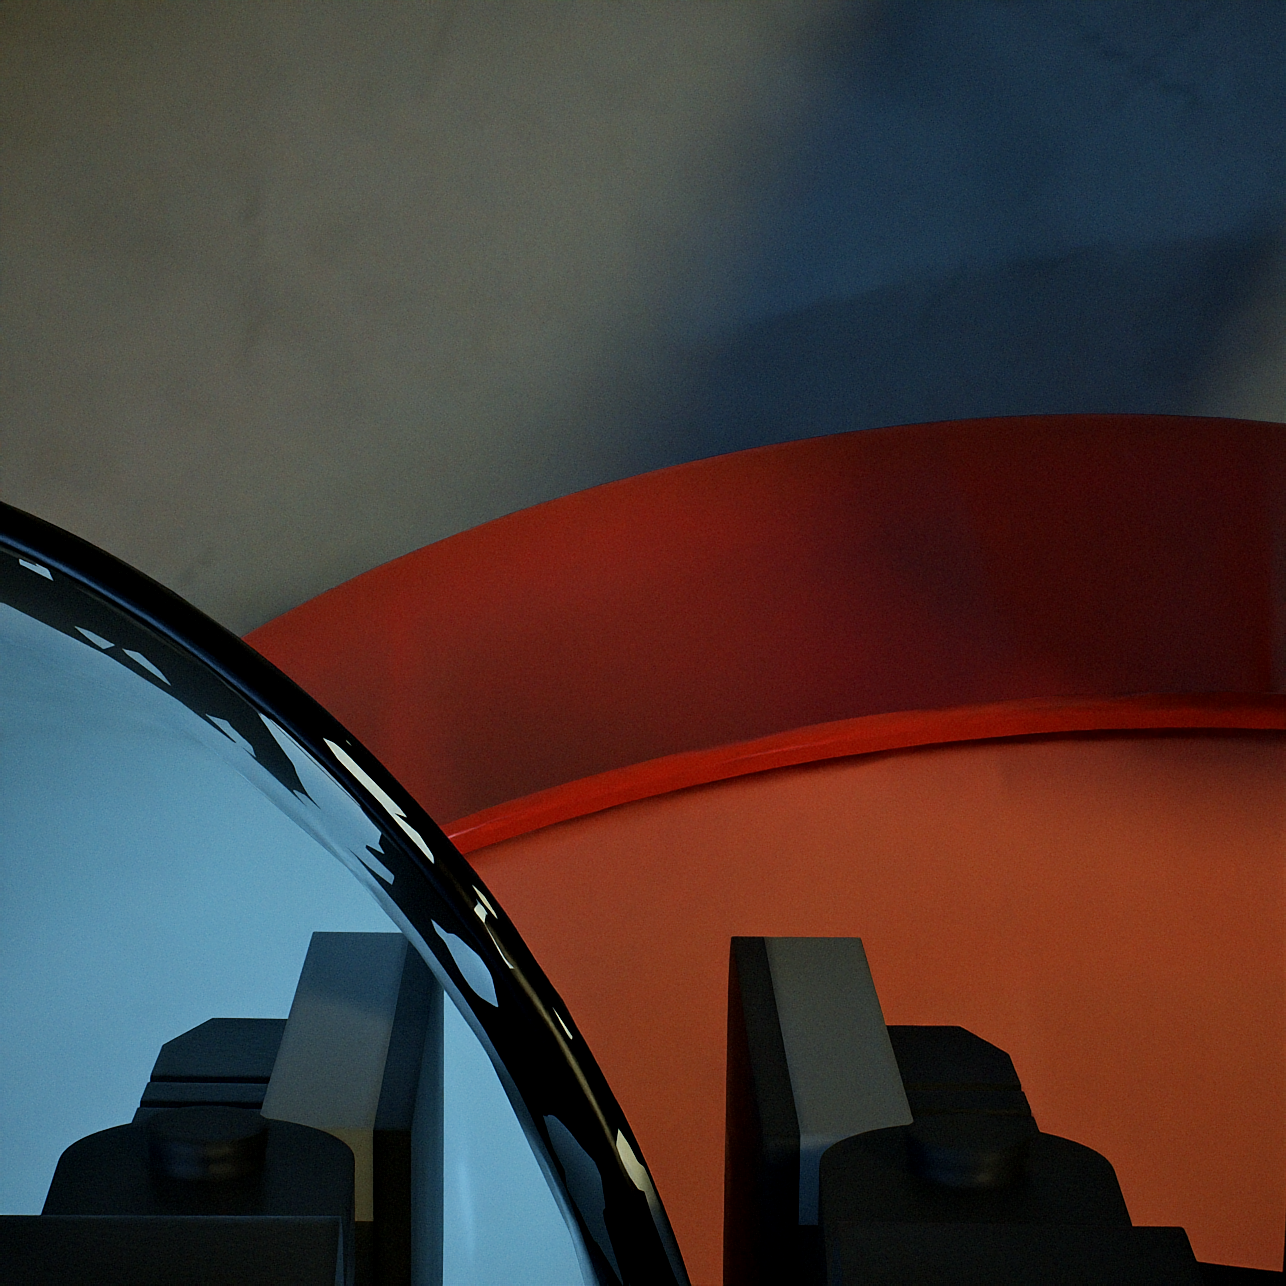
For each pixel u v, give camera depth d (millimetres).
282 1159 147
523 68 306
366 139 307
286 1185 144
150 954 227
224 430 324
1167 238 341
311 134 305
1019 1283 119
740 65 312
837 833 289
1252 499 307
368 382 325
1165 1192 263
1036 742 294
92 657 173
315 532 336
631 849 294
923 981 278
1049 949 279
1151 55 325
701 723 292
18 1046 231
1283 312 352
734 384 338
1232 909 282
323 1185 144
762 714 291
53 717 212
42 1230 123
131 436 321
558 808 291
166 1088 173
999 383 347
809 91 317
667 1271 162
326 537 336
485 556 315
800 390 341
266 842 221
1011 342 344
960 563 300
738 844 291
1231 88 330
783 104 317
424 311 321
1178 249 342
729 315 332
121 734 215
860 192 326
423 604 314
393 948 184
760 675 294
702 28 309
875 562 301
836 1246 126
